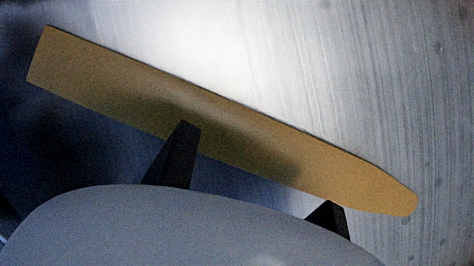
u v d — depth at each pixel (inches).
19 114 3.18
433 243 4.91
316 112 3.87
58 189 3.47
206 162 3.76
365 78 3.89
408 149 4.28
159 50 3.36
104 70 3.16
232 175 3.86
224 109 3.49
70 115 3.33
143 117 3.34
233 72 3.57
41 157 3.34
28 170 3.34
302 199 4.12
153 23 3.28
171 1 3.26
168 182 2.07
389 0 3.70
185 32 3.37
